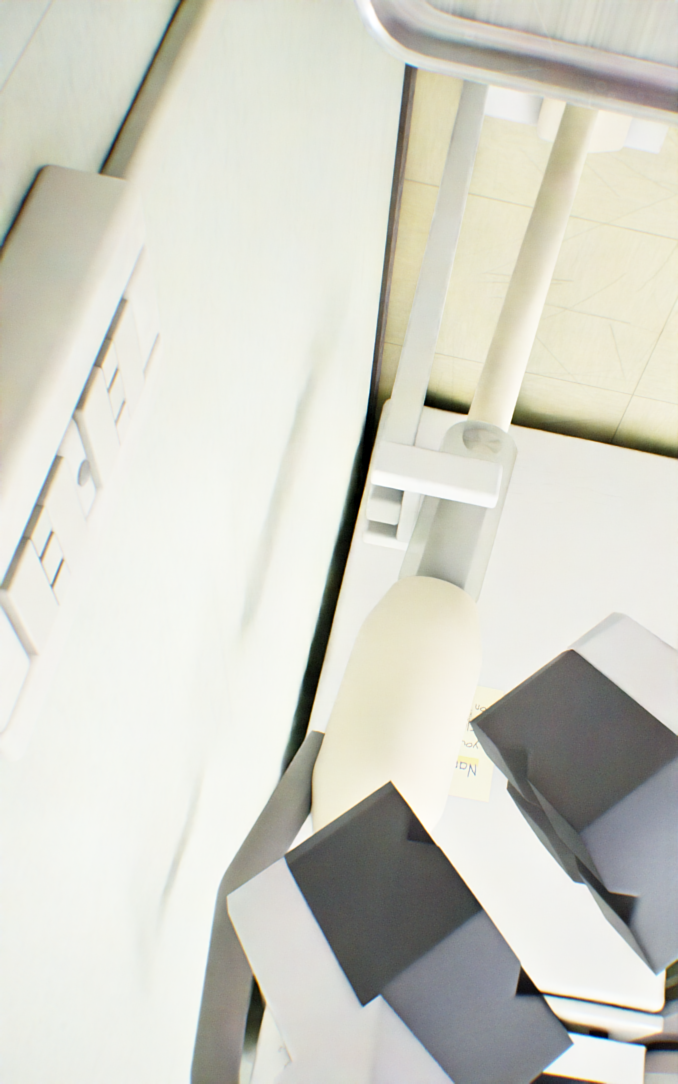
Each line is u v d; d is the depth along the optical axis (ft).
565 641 4.726
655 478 5.234
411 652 2.231
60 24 0.788
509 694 0.267
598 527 5.045
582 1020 4.050
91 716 1.265
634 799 0.226
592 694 0.252
